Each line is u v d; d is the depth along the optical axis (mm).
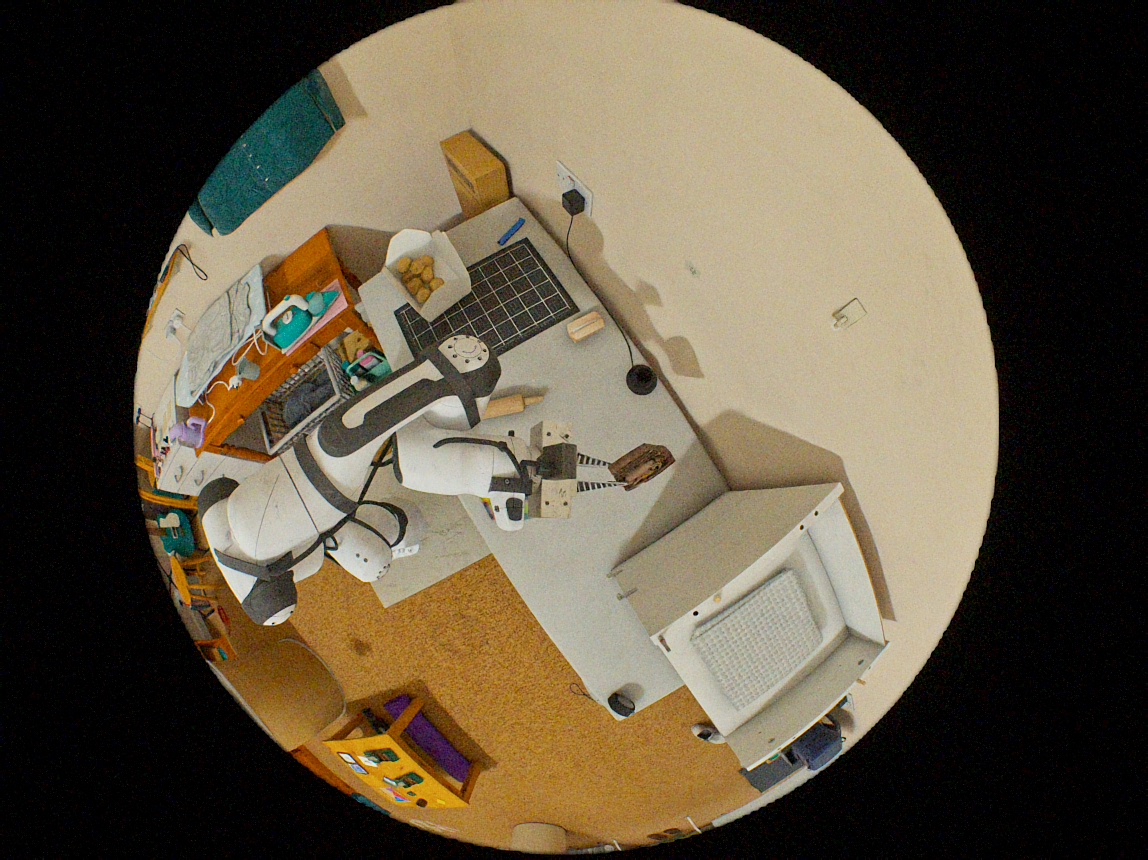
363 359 1589
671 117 401
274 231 954
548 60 487
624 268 861
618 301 1015
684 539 768
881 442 397
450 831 1130
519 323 1018
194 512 1598
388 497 1019
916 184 141
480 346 486
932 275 201
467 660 1508
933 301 218
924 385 282
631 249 774
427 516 1020
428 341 1011
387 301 1041
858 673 404
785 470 693
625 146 541
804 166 282
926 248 190
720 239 506
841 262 326
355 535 647
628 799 1301
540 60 503
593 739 1418
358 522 667
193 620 1245
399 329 1022
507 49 536
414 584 982
